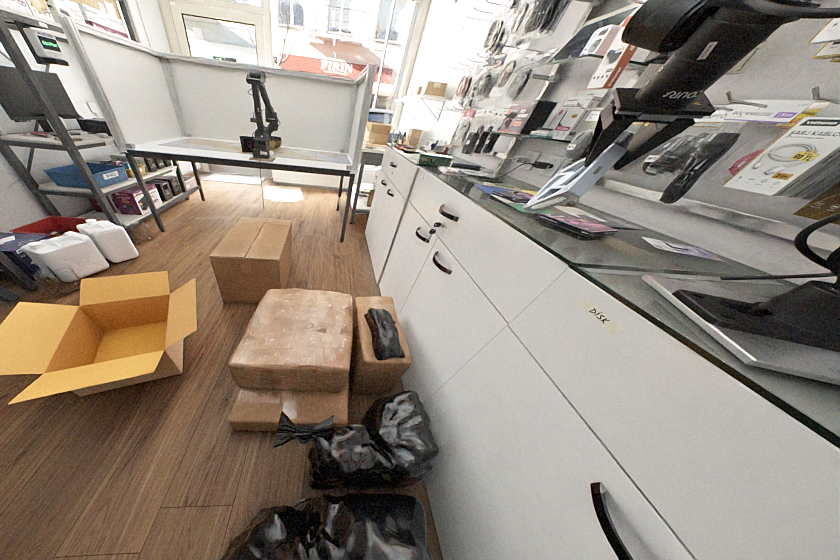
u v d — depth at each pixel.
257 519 0.679
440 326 0.845
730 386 0.249
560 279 0.437
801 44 0.486
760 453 0.229
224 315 1.419
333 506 0.619
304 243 2.277
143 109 1.883
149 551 0.667
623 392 0.333
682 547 0.269
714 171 0.580
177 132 2.345
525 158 1.097
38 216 1.802
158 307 1.248
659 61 0.371
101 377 0.791
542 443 0.438
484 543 0.547
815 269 0.449
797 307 0.277
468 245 0.731
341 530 0.560
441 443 0.757
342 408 0.911
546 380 0.443
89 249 1.503
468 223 0.743
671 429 0.286
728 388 0.250
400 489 0.836
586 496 0.363
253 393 0.924
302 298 1.087
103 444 0.854
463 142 1.581
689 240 0.608
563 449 0.402
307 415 0.876
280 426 0.688
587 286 0.391
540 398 0.451
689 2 0.286
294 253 2.103
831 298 0.259
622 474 0.325
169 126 2.216
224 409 0.991
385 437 0.705
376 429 0.745
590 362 0.376
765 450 0.227
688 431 0.273
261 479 0.819
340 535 0.551
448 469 0.708
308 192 3.670
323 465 0.674
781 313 0.286
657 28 0.309
